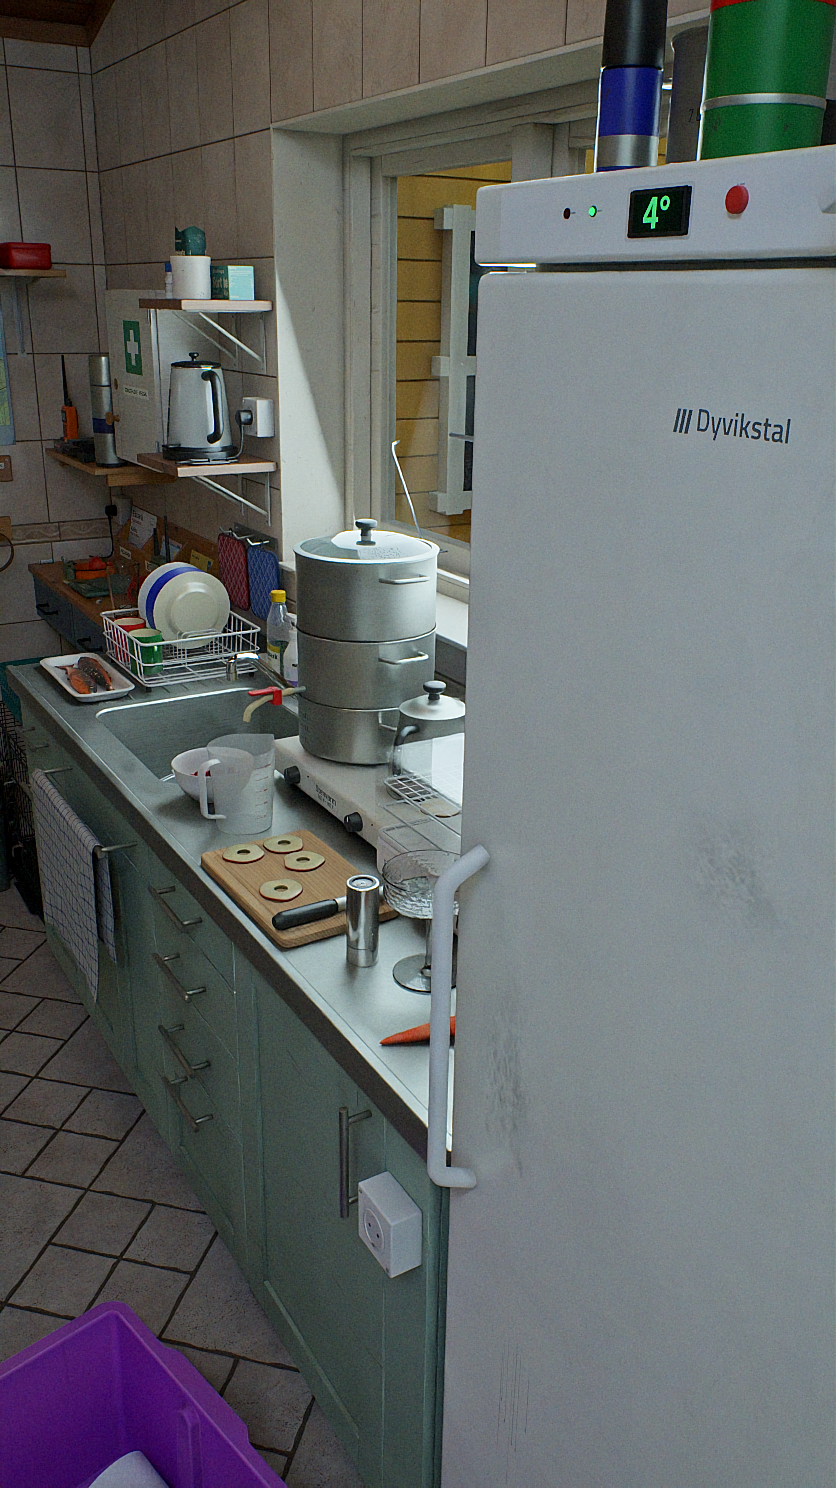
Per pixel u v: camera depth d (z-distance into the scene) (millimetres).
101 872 2274
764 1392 841
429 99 2130
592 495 835
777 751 726
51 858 2507
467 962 1105
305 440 2800
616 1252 973
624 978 900
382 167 2593
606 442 813
